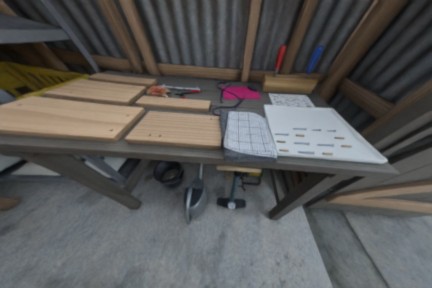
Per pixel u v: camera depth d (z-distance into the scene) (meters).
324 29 0.690
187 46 0.769
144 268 0.812
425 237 1.015
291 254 0.879
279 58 0.626
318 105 0.637
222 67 0.833
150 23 0.705
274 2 0.632
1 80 0.794
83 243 0.891
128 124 0.459
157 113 0.506
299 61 0.787
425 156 0.526
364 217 1.065
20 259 0.859
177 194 1.114
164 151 0.399
